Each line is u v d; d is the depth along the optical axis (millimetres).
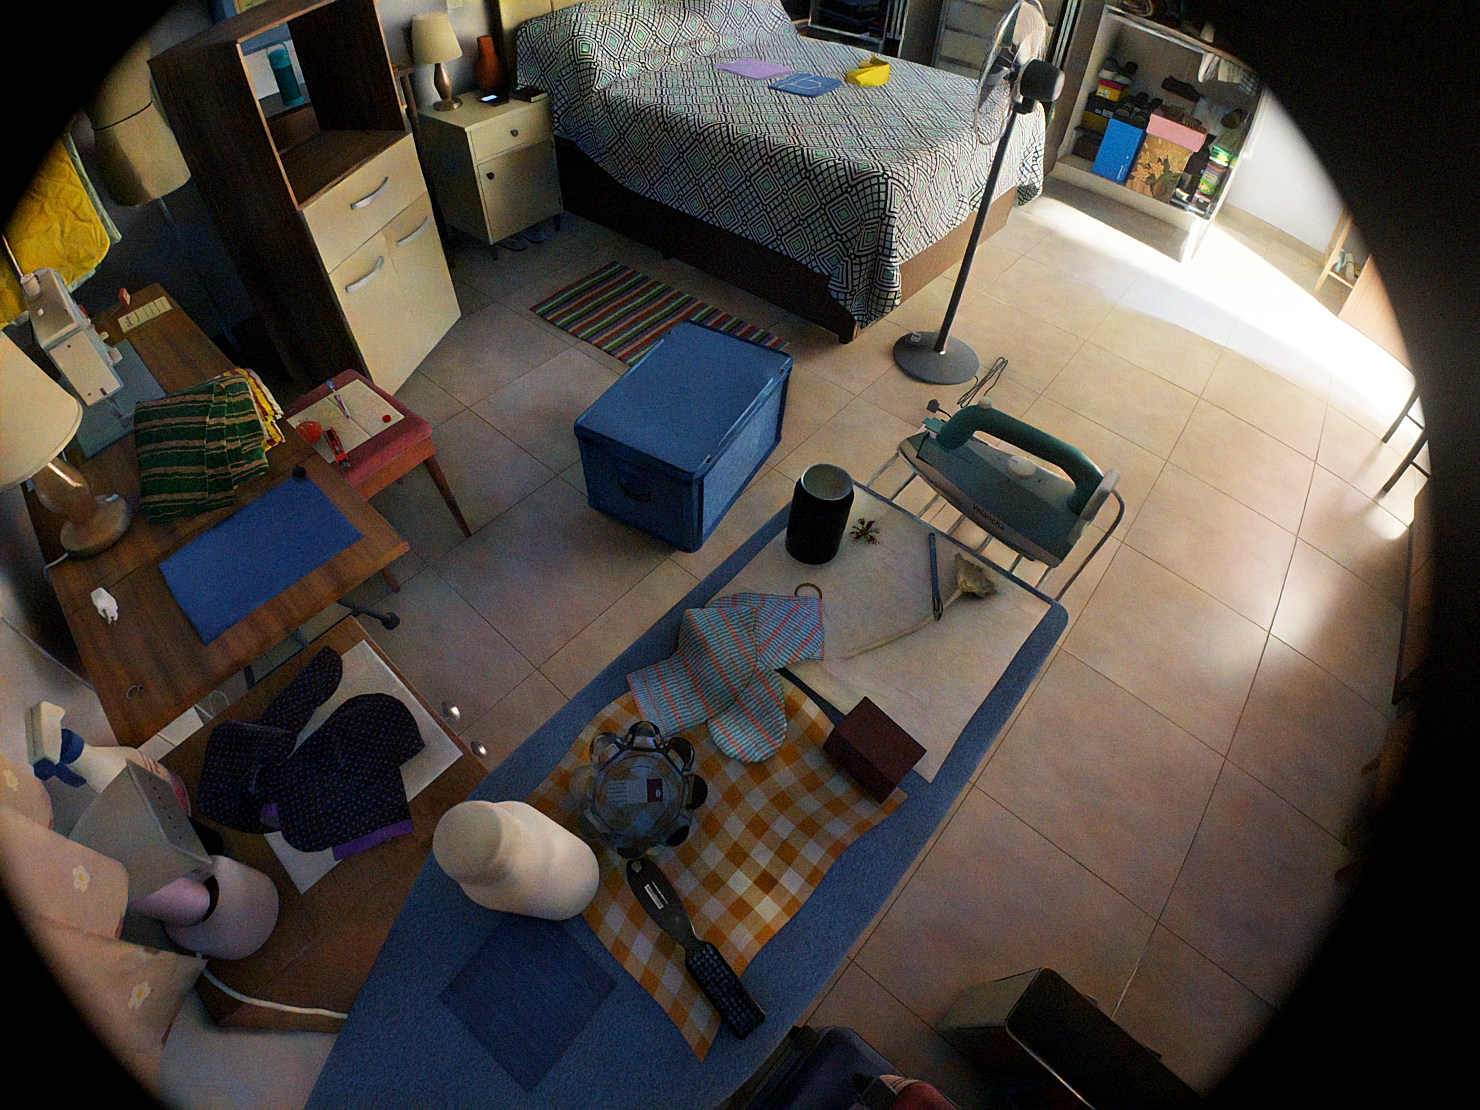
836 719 670
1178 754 1497
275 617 866
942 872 1360
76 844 371
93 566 921
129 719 771
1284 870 1307
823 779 631
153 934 652
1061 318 2621
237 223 1732
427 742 801
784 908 561
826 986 1233
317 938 664
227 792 755
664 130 2341
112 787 499
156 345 1278
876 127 2219
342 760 773
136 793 497
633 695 680
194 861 505
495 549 1900
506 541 1917
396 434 1555
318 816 734
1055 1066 1112
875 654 713
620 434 1725
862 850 592
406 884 760
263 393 1111
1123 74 3096
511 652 1694
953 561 788
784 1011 513
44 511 995
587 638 1717
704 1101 474
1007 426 781
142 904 521
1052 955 1248
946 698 680
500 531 1940
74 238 1317
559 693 1623
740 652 683
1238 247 3134
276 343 2098
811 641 712
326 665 859
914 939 1281
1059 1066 1103
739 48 2862
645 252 2924
